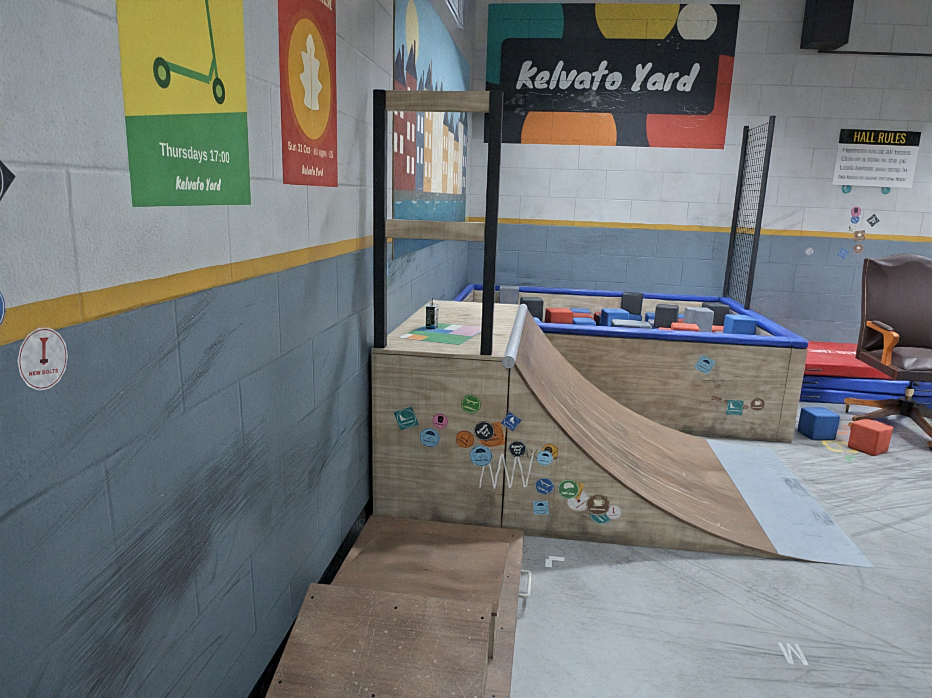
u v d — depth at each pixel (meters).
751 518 2.644
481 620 1.512
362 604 1.554
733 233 4.853
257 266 1.460
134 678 1.079
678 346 3.545
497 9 4.758
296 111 1.617
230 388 1.369
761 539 2.471
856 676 1.781
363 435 2.450
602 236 5.065
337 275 2.026
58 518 0.884
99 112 0.912
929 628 1.993
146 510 1.092
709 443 3.483
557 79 4.822
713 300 4.998
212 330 1.279
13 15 0.749
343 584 1.748
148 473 1.092
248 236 1.406
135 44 0.978
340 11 1.884
